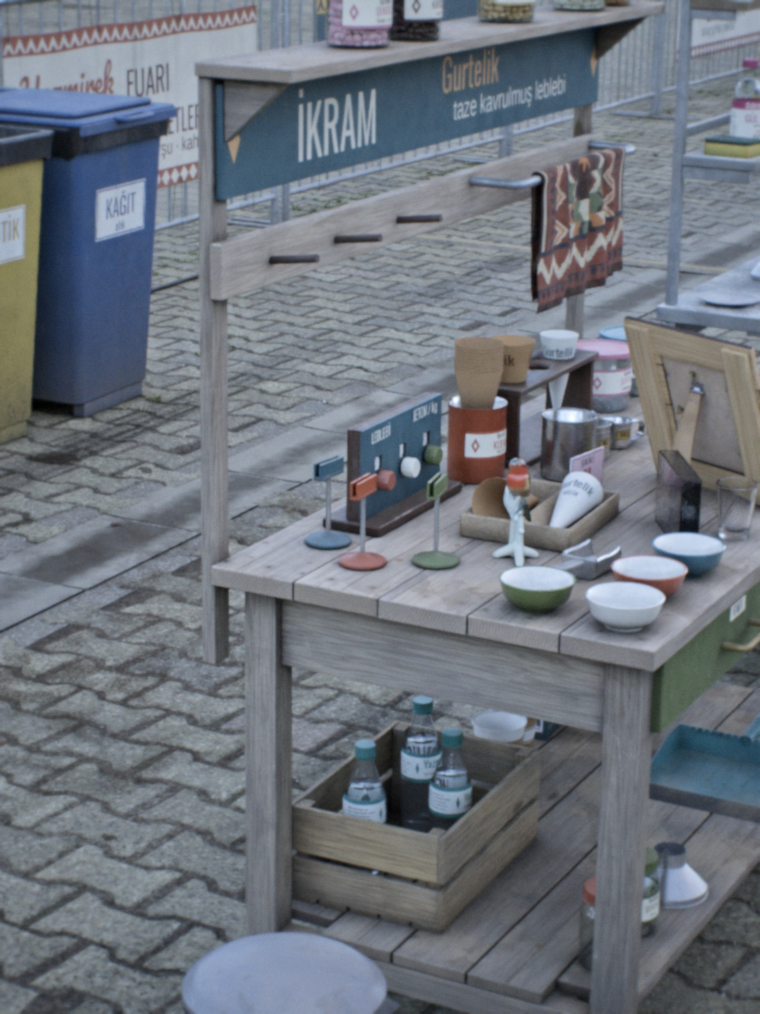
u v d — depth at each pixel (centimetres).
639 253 923.4
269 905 322.1
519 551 309.7
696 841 349.9
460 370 342.1
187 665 473.4
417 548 315.4
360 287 849.7
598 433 356.9
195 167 899.5
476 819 325.2
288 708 316.2
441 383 711.3
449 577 303.6
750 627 317.1
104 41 831.6
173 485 598.8
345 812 329.9
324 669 308.9
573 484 325.8
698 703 404.3
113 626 495.5
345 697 457.6
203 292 297.2
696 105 1398.2
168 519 571.8
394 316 802.4
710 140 434.3
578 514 323.3
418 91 337.4
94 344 659.1
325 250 317.8
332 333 775.0
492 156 1177.3
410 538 319.7
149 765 424.3
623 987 297.0
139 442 639.2
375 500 324.1
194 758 427.9
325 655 308.2
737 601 309.7
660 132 1275.3
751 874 383.8
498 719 370.9
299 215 999.7
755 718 383.2
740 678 470.7
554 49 379.2
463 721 447.0
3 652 479.3
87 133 628.6
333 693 459.8
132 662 475.2
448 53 319.4
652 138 1251.2
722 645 306.2
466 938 318.7
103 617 500.8
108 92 839.1
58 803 407.0
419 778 345.5
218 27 898.5
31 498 586.4
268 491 595.5
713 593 298.9
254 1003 265.5
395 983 315.5
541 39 373.9
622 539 320.5
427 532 322.4
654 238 957.1
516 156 372.1
